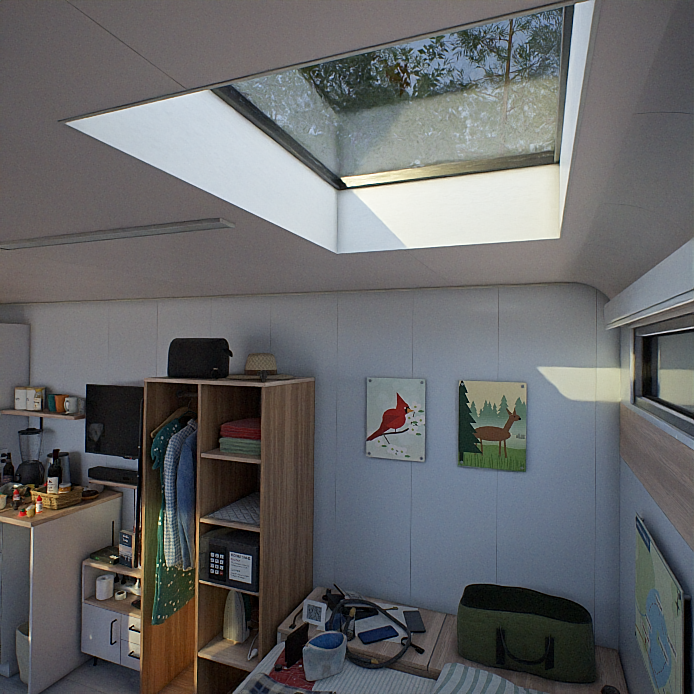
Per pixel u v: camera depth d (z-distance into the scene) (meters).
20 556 2.726
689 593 1.062
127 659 2.621
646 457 1.506
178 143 0.860
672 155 0.712
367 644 2.035
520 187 1.324
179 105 0.862
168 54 0.502
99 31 0.467
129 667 2.615
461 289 2.284
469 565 2.254
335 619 2.120
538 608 2.060
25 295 2.909
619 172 0.815
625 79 0.539
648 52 0.490
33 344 3.386
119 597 2.748
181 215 1.113
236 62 0.515
